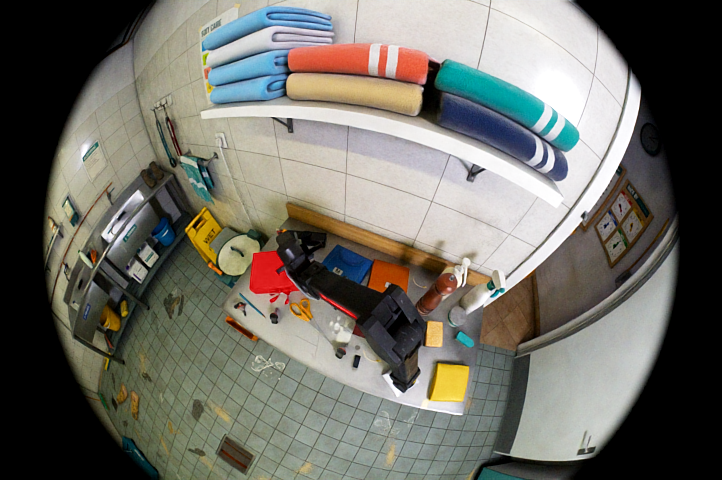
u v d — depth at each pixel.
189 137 0.811
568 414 0.342
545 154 0.174
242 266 1.027
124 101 0.471
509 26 0.148
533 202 0.433
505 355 1.306
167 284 1.413
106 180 0.650
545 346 0.950
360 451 0.843
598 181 0.246
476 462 0.667
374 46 0.174
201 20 0.225
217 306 1.410
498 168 0.210
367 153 0.567
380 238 0.801
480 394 1.105
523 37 0.150
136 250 1.012
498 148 0.215
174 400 0.742
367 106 0.263
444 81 0.176
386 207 0.697
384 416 1.038
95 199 0.551
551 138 0.157
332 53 0.190
